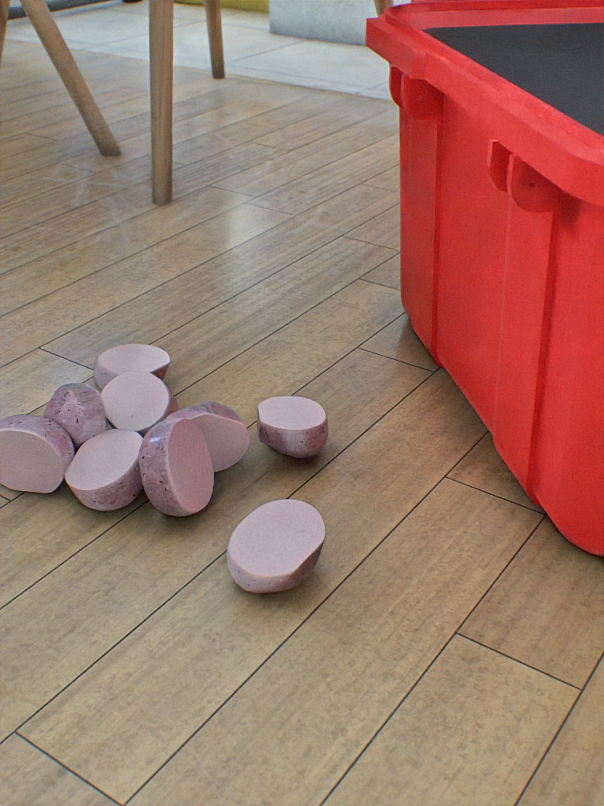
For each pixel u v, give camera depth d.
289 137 1.276
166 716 0.456
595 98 0.541
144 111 1.390
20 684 0.473
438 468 0.630
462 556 0.556
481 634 0.502
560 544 0.564
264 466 0.632
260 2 2.099
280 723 0.453
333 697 0.467
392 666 0.484
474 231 0.609
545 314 0.517
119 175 1.142
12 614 0.515
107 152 1.200
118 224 1.005
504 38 0.690
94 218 1.020
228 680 0.476
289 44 1.802
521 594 0.528
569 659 0.487
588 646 0.495
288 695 0.468
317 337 0.787
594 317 0.470
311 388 0.718
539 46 0.667
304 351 0.767
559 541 0.567
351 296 0.854
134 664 0.485
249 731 0.449
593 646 0.495
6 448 0.594
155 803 0.415
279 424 0.615
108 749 0.440
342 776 0.428
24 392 0.713
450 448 0.650
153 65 1.016
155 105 1.026
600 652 0.491
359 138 1.272
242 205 1.053
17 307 0.836
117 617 0.513
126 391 0.659
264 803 0.416
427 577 0.540
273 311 0.828
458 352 0.676
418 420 0.680
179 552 0.559
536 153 0.449
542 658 0.488
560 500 0.542
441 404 0.699
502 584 0.535
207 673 0.480
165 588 0.533
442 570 0.545
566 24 0.740
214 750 0.440
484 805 0.414
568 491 0.532
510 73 0.593
